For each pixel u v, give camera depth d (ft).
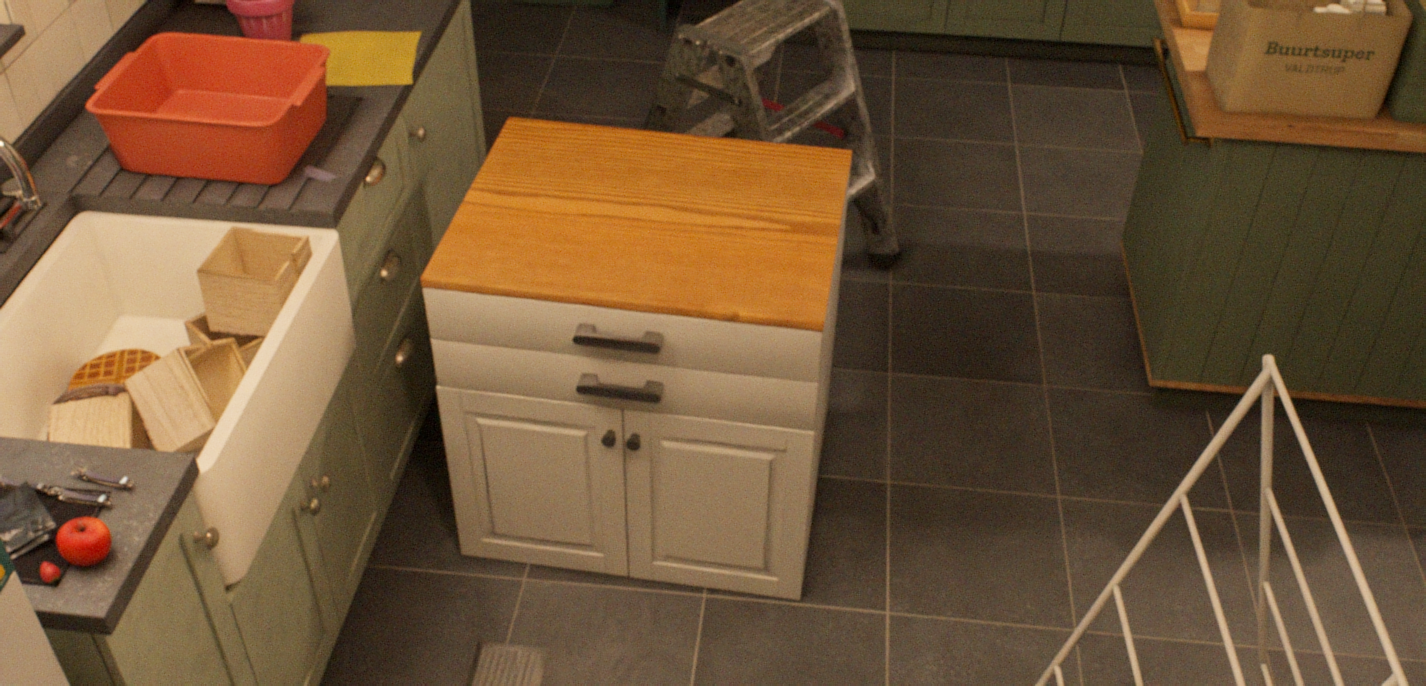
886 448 11.039
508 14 16.806
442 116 10.652
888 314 12.377
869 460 10.931
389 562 10.043
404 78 9.459
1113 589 7.659
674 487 9.274
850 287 12.678
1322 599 9.910
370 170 8.893
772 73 15.775
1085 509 10.560
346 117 9.095
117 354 8.359
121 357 8.359
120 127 8.221
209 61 8.941
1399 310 10.486
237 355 7.813
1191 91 9.781
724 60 11.012
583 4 16.998
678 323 8.345
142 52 8.714
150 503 6.369
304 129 8.610
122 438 7.300
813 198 9.208
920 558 10.149
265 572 7.828
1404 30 9.067
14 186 8.064
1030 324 12.296
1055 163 14.373
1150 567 10.122
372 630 9.566
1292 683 9.339
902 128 14.876
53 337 8.073
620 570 9.924
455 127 11.045
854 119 12.168
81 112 9.066
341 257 8.357
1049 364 11.875
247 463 7.192
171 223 8.336
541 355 8.697
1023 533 10.359
